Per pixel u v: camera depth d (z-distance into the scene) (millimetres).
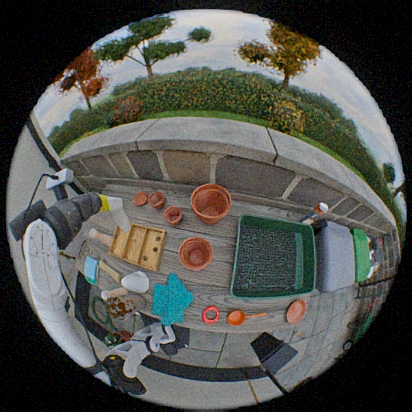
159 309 406
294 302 388
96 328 597
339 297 821
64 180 116
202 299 448
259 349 588
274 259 518
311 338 590
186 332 783
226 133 429
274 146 418
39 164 277
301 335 678
